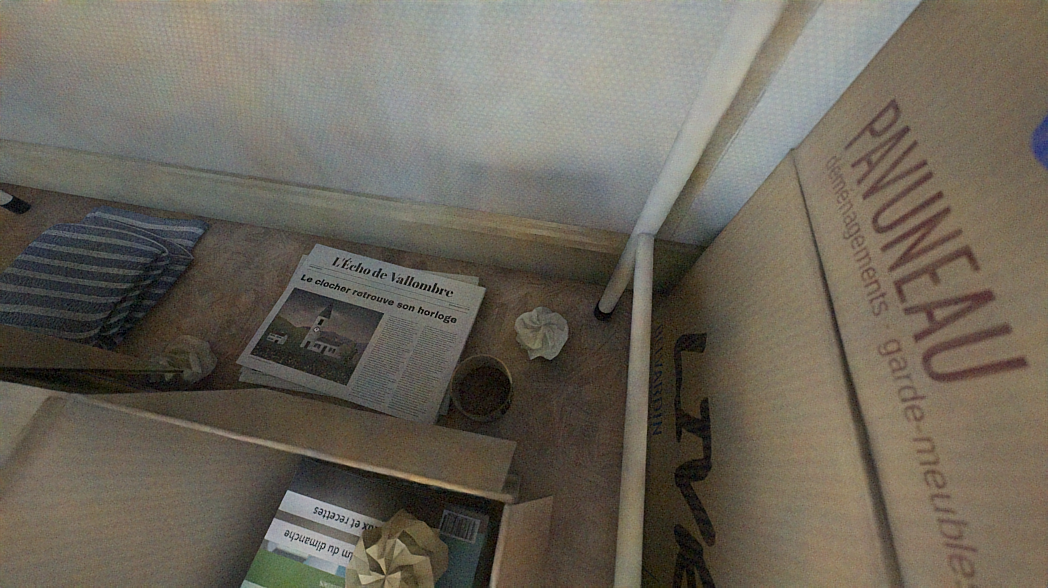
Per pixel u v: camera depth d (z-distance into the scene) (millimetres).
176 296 516
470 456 213
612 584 357
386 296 488
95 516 201
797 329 193
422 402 420
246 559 325
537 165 358
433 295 488
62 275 488
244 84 339
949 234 123
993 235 110
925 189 134
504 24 246
